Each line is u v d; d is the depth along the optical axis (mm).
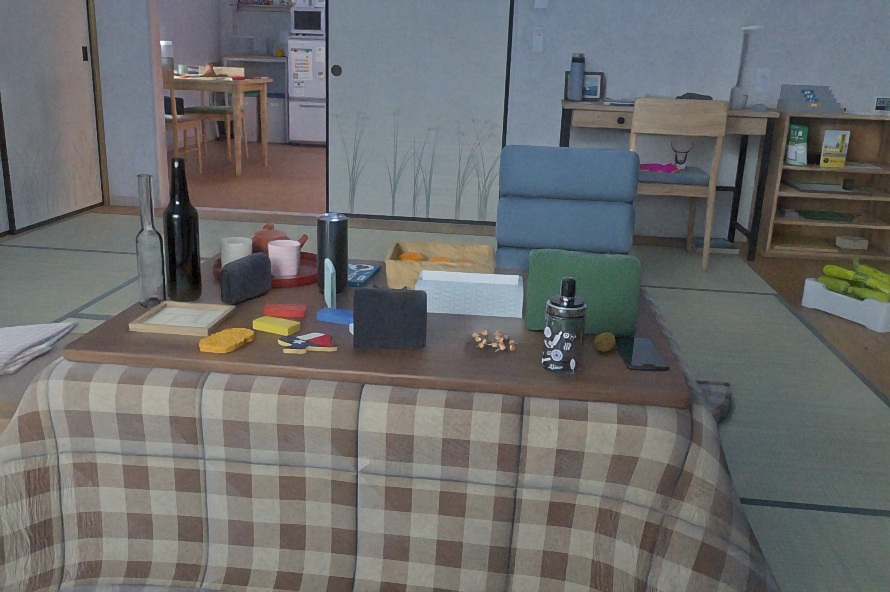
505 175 2688
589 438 1256
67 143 4345
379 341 1412
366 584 1350
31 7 3958
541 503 1301
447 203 4616
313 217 4674
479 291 1616
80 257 3600
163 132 4735
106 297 3044
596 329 1528
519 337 1508
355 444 1307
